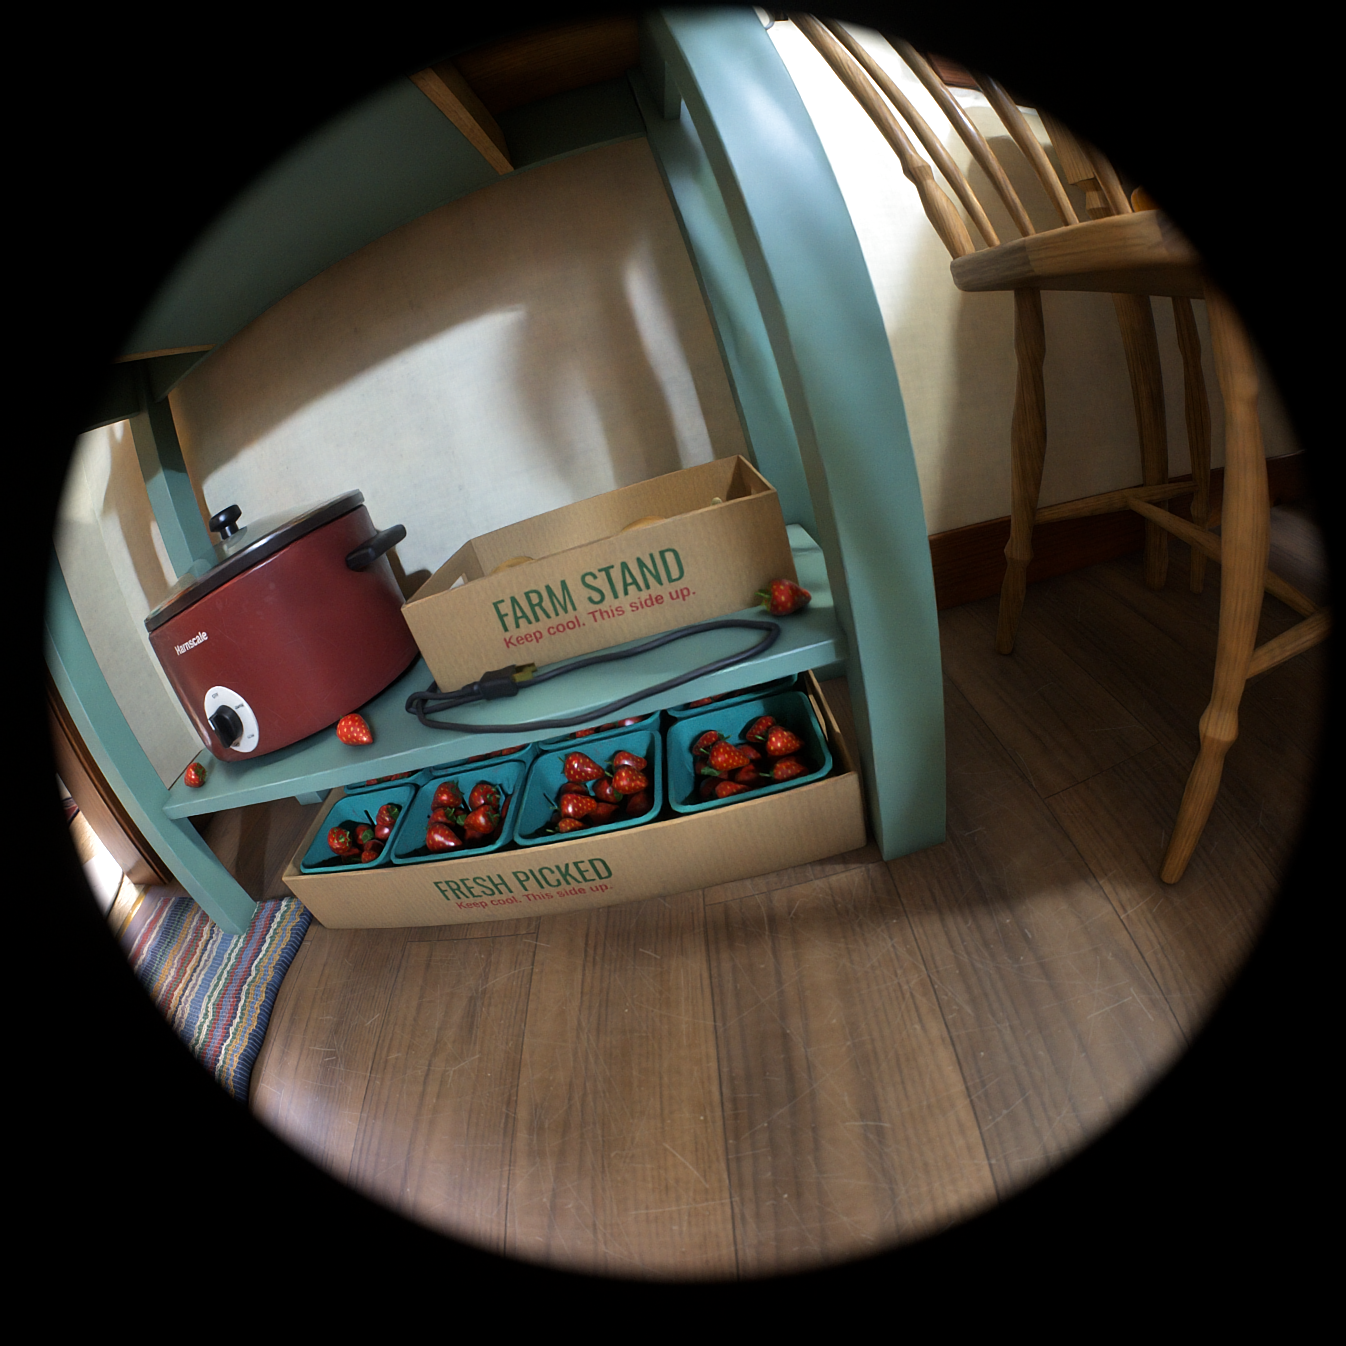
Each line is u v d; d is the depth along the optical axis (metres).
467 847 0.531
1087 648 0.581
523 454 0.659
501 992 0.407
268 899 0.564
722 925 0.429
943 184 0.507
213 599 0.373
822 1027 0.322
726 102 0.201
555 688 0.425
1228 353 0.175
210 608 0.375
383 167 0.308
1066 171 0.399
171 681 0.417
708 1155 0.250
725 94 0.198
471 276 0.553
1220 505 0.691
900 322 0.601
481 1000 0.401
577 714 0.391
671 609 0.450
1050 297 0.572
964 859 0.409
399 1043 0.361
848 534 0.316
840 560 0.328
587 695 0.402
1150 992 0.232
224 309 0.393
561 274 0.563
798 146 0.215
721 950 0.407
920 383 0.637
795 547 0.546
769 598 0.419
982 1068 0.250
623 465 0.673
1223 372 0.184
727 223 0.466
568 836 0.457
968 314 0.593
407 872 0.456
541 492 0.681
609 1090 0.310
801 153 0.217
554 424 0.646
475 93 0.329
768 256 0.247
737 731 0.567
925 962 0.341
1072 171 0.389
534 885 0.463
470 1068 0.337
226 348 0.537
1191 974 0.221
